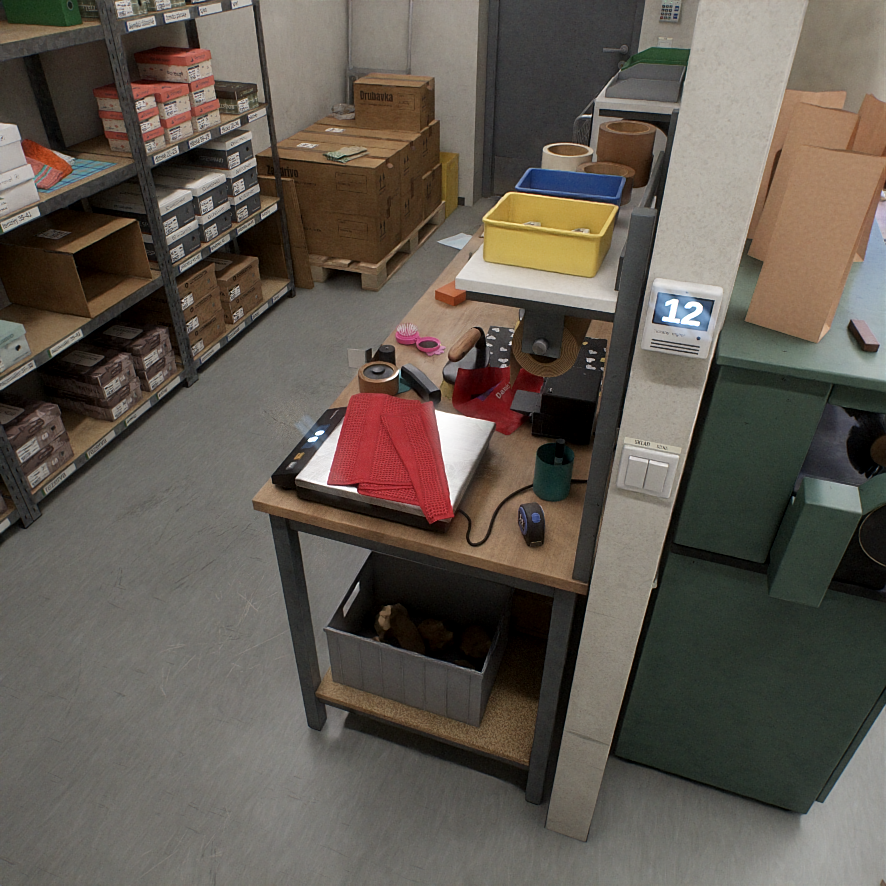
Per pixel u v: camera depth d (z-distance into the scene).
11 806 1.841
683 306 0.909
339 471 1.454
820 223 1.115
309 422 3.177
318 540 2.599
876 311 1.273
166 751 1.960
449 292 2.199
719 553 1.404
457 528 1.427
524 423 1.709
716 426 1.251
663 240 0.896
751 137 0.801
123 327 3.196
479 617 1.997
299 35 4.392
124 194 3.120
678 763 1.849
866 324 1.205
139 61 3.027
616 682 1.397
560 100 4.988
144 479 2.867
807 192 1.109
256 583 2.436
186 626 2.293
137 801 1.852
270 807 1.840
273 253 4.143
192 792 1.870
